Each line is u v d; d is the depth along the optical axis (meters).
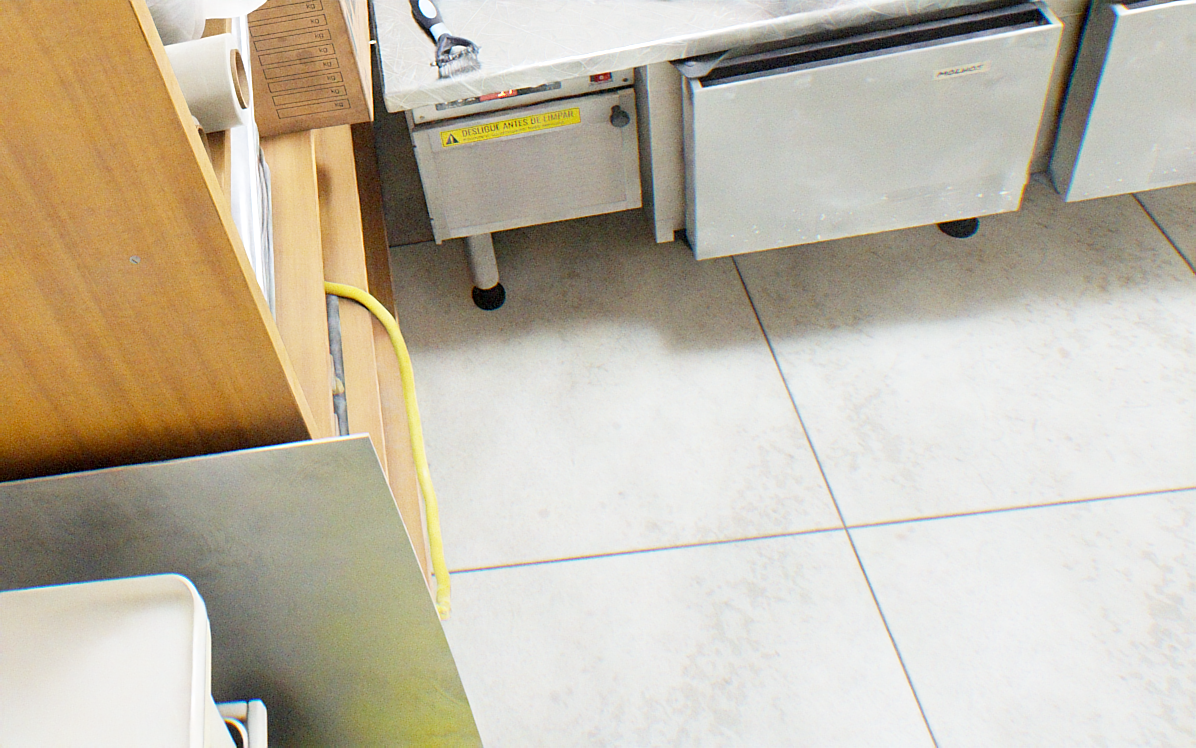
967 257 1.962
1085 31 1.548
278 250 1.257
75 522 0.995
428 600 1.116
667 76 1.635
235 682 1.261
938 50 1.508
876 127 1.599
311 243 1.252
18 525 0.998
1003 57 1.514
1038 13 1.511
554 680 1.651
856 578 1.643
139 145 0.732
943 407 1.787
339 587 1.095
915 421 1.783
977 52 1.509
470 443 1.956
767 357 1.926
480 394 2.019
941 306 1.910
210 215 0.774
